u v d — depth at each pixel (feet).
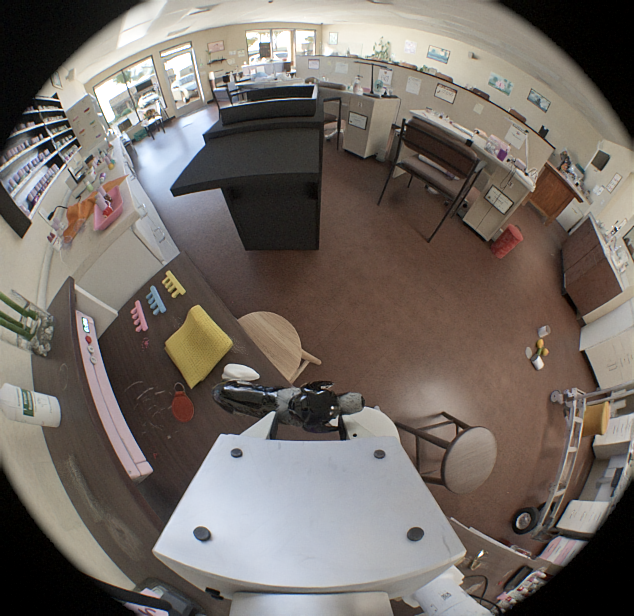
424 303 4.203
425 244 4.872
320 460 0.279
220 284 4.246
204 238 4.769
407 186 5.848
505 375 3.555
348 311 4.082
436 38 5.423
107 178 1.588
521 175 2.835
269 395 0.587
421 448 3.056
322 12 4.866
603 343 2.525
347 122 5.495
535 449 2.693
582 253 3.587
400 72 5.234
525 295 4.449
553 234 6.171
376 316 4.057
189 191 1.620
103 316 1.164
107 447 0.452
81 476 0.320
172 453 0.951
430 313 4.116
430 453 3.005
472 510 2.328
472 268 4.668
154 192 5.839
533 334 3.960
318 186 2.976
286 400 0.537
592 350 3.067
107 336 1.224
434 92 5.173
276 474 0.242
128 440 0.624
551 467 2.302
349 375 3.604
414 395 3.461
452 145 2.767
